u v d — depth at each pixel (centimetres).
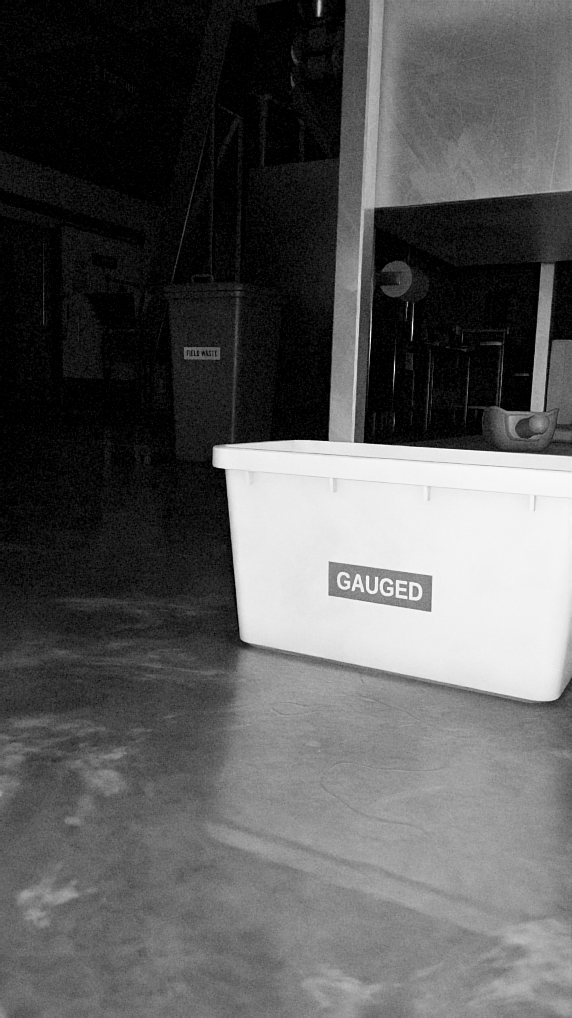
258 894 50.2
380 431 706.8
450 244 138.4
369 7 106.3
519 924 48.2
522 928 47.8
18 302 1481.6
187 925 47.1
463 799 62.9
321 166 501.7
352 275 111.2
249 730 74.4
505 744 73.2
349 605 90.9
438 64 107.2
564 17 99.4
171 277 579.9
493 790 64.5
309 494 90.8
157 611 113.2
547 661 81.5
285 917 48.1
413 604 87.0
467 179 106.9
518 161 103.6
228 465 93.6
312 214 507.8
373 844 56.2
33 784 63.1
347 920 48.0
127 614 111.2
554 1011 41.5
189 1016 40.3
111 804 60.5
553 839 57.6
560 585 79.6
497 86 103.9
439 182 108.7
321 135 529.1
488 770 68.0
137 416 648.7
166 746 70.5
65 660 91.8
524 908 49.7
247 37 554.3
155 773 65.5
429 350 672.9
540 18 100.7
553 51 100.4
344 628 91.7
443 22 106.3
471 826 59.0
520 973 44.1
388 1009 41.2
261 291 336.0
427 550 85.2
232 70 553.5
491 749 72.0
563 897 50.9
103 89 904.2
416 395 1073.3
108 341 613.1
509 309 1878.9
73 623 106.2
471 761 69.5
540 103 101.7
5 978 42.5
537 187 102.9
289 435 592.3
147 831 56.9
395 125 110.8
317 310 512.9
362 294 111.8
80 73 1356.3
